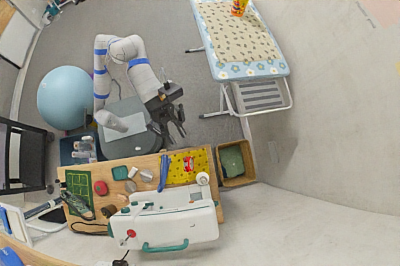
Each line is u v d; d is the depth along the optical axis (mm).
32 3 1262
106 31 1657
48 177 1286
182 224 349
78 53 1595
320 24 357
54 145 1361
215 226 350
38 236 394
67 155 1227
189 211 367
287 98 699
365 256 114
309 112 556
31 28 1491
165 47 1586
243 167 1281
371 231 165
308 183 600
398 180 149
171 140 473
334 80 385
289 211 532
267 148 1012
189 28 1646
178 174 612
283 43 608
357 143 323
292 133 706
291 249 296
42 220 642
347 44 282
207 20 615
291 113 689
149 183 605
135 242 335
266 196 813
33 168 1114
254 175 1156
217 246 431
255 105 558
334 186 430
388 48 142
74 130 1398
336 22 287
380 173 222
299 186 674
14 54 1239
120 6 1765
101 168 612
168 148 1377
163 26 1654
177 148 1378
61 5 1771
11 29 1012
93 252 404
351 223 254
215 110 1448
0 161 659
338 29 292
